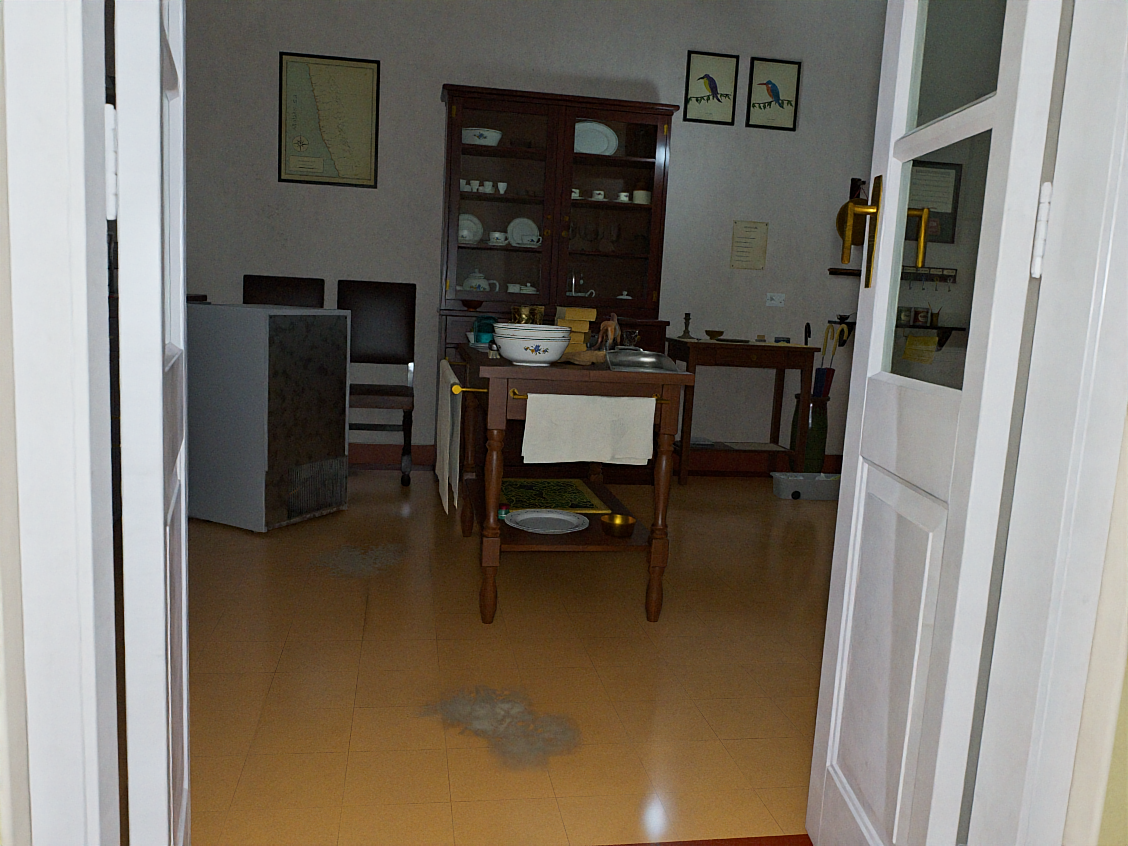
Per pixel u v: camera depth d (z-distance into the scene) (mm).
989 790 1074
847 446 1549
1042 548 998
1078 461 961
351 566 3110
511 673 2312
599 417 2490
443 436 2872
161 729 958
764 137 5012
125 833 1563
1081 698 1009
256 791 1715
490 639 2530
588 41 4778
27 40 738
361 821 1638
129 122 860
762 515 4193
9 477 777
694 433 5208
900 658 1270
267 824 1613
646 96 4871
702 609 2870
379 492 4242
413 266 4805
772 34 4933
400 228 4765
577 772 1849
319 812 1659
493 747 1932
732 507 4325
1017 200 1026
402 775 1801
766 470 5303
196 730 1933
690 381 2593
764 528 3952
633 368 2671
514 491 3303
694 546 3602
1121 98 906
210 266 4637
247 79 4531
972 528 1082
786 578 3243
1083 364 946
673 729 2056
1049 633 988
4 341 759
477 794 1748
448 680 2250
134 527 918
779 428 5201
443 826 1637
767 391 5242
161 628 942
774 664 2460
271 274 4692
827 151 5084
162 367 918
